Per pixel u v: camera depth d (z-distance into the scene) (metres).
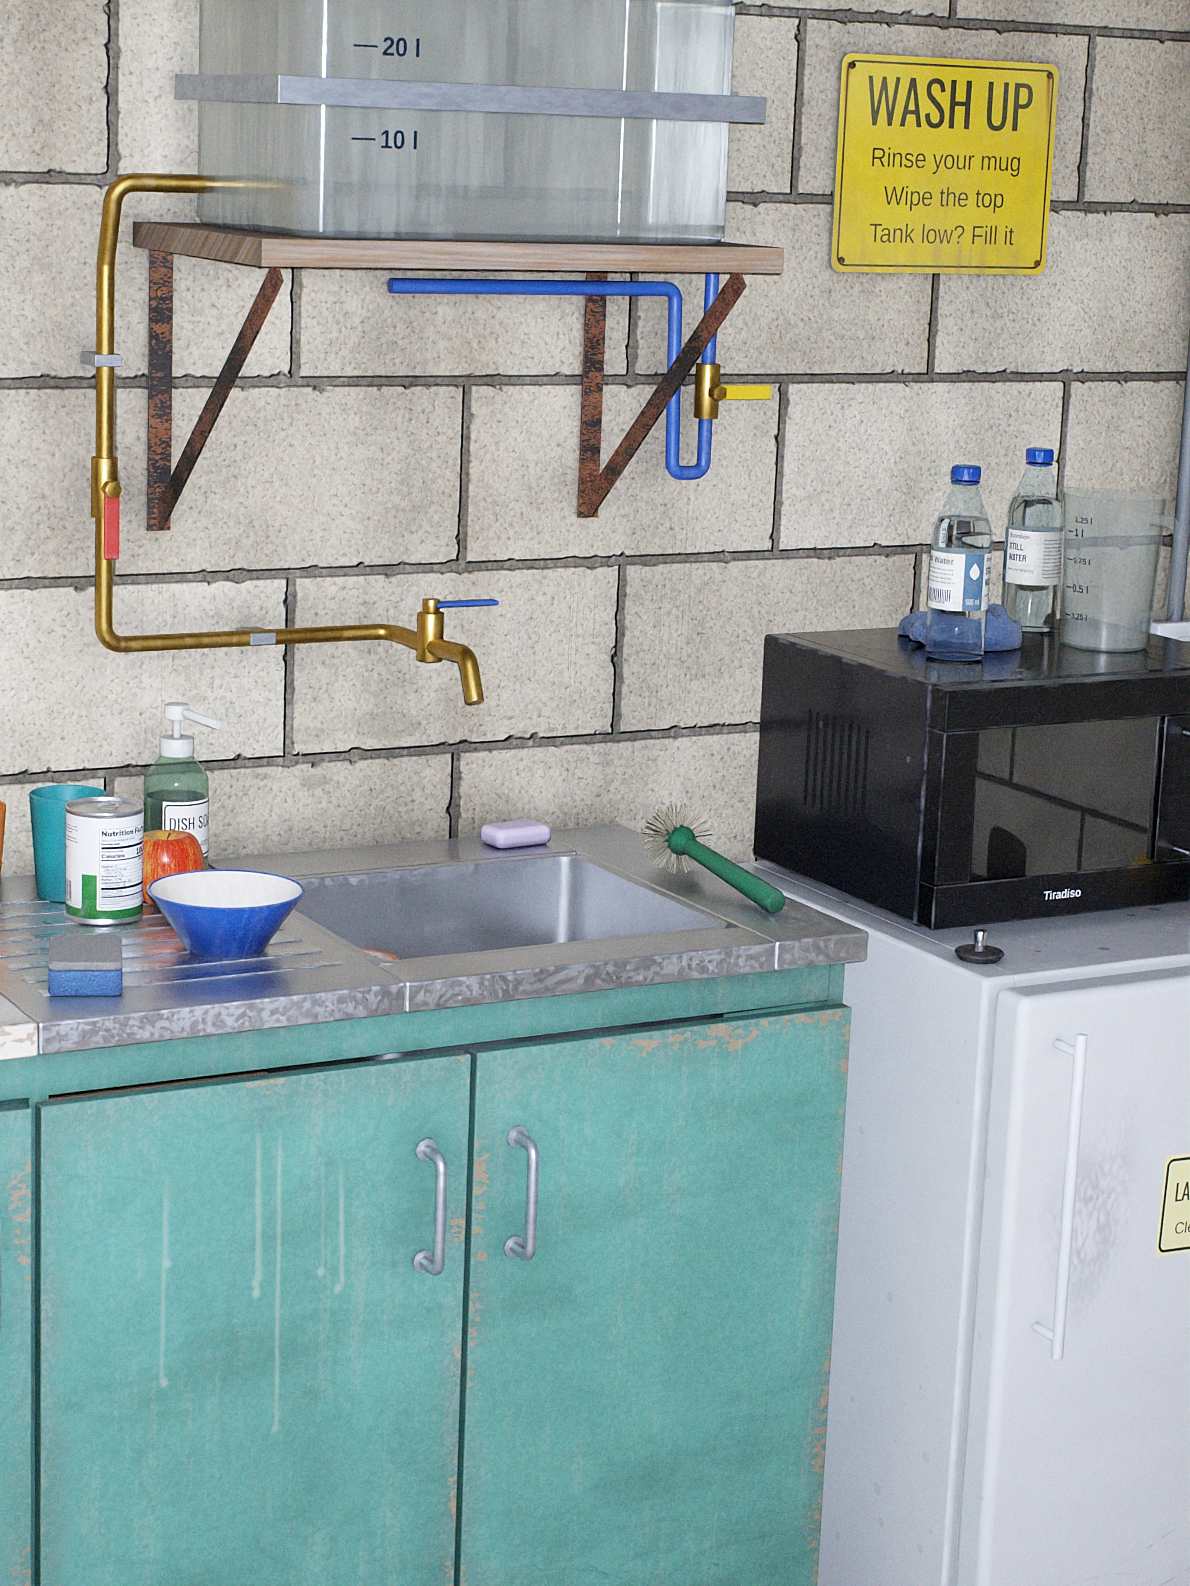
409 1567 2.958
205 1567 2.848
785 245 3.442
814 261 3.465
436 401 3.272
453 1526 2.973
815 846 3.398
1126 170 3.649
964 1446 3.204
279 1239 2.815
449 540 3.314
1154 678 3.291
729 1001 3.029
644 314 3.373
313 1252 2.835
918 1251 3.232
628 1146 2.981
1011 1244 3.100
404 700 3.327
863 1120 3.306
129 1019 2.691
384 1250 2.871
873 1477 3.338
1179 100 3.666
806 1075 3.068
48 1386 2.731
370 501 3.259
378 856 3.291
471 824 3.399
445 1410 2.941
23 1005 2.699
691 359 3.166
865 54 3.435
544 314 3.314
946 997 3.156
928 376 3.572
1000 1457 3.151
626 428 3.392
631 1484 3.067
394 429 3.255
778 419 3.485
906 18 3.458
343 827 3.323
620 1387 3.036
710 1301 3.068
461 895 3.282
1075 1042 3.036
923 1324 3.234
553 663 3.408
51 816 3.023
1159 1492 3.271
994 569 3.675
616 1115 2.967
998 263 3.580
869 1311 3.322
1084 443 3.702
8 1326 2.700
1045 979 3.133
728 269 3.031
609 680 3.447
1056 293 3.636
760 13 3.366
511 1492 2.998
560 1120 2.937
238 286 3.138
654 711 3.485
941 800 3.185
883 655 3.349
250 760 3.253
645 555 3.437
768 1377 3.123
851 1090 3.323
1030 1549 3.197
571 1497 3.034
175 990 2.764
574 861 3.330
